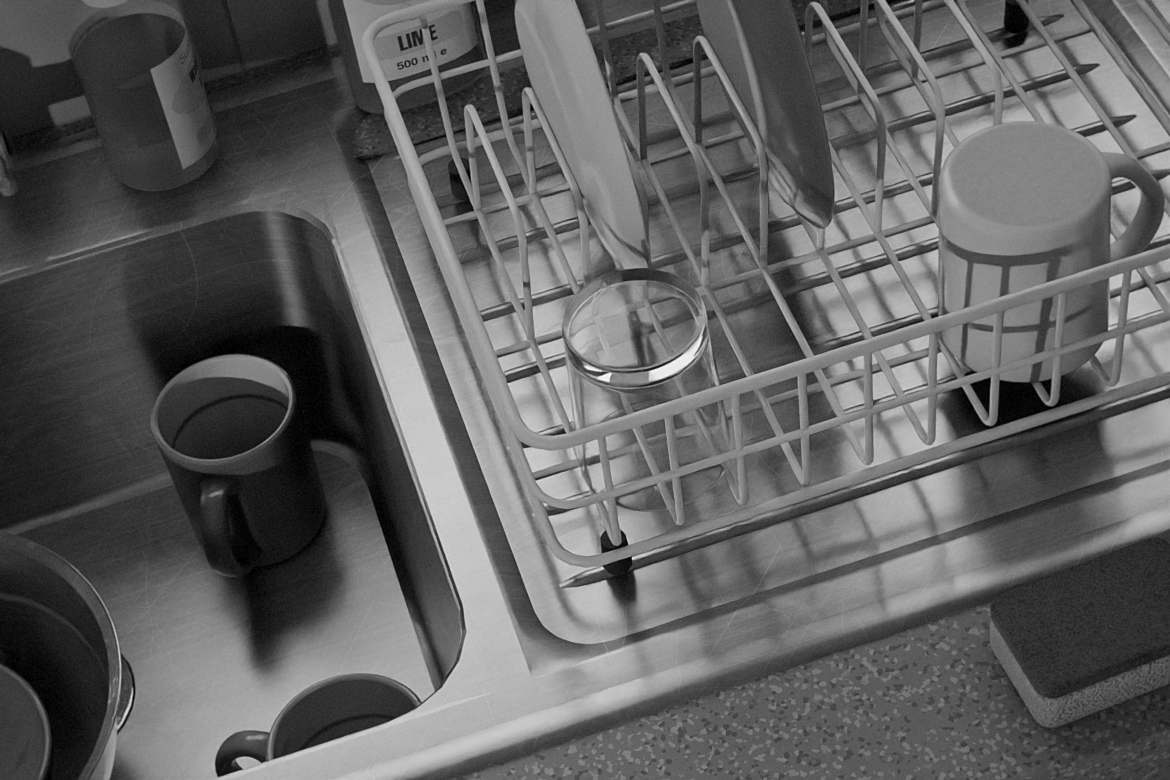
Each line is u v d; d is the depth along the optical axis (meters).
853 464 1.154
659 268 1.256
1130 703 1.043
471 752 1.062
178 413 1.355
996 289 1.102
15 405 1.359
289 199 1.316
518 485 1.171
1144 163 1.265
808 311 1.224
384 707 1.208
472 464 1.180
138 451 1.406
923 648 1.075
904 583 1.097
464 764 1.059
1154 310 1.196
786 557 1.123
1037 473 1.138
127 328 1.347
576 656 1.092
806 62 1.090
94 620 1.227
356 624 1.337
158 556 1.387
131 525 1.405
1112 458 1.138
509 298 1.255
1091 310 1.122
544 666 1.090
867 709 1.057
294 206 1.312
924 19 1.361
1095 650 1.027
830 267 1.206
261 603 1.355
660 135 1.320
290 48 1.394
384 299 1.256
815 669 1.075
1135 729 1.035
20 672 1.300
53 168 1.356
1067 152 1.103
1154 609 1.038
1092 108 1.263
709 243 1.260
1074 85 1.310
